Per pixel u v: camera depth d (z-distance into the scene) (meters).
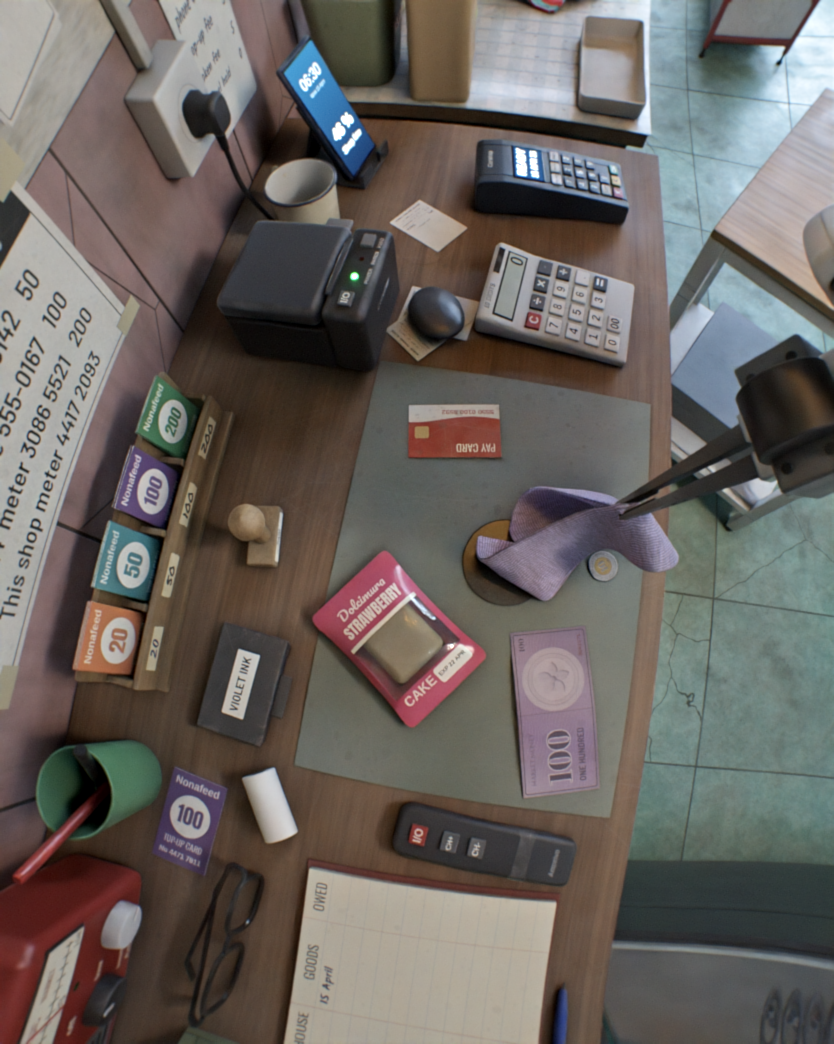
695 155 1.597
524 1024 0.355
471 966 0.369
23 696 0.382
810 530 1.229
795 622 1.169
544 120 0.634
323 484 0.491
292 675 0.447
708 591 1.200
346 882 0.391
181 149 0.414
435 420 0.502
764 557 1.215
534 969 0.367
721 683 1.141
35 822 0.403
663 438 0.494
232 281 0.447
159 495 0.445
